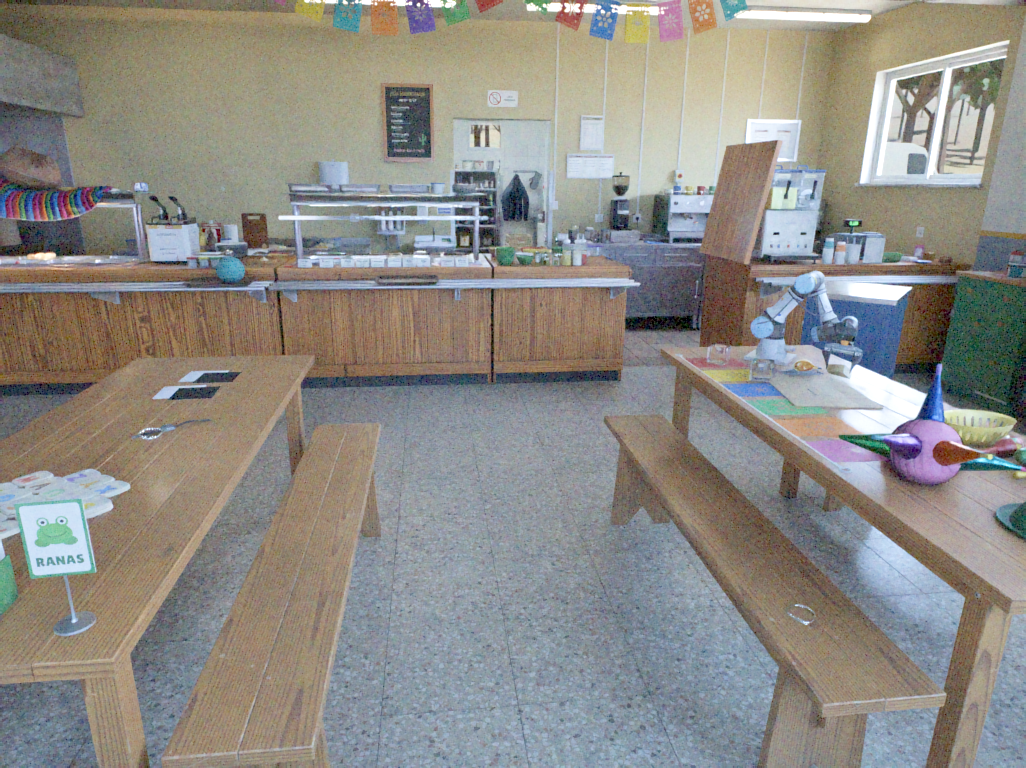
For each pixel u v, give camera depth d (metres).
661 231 6.922
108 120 6.414
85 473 1.743
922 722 1.932
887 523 1.602
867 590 2.558
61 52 6.211
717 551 1.966
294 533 2.048
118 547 1.413
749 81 6.967
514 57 6.652
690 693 2.034
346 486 2.365
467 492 3.339
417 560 2.736
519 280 4.812
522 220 11.938
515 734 1.879
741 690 2.048
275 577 1.820
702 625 2.348
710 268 5.759
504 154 11.583
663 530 2.988
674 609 2.436
